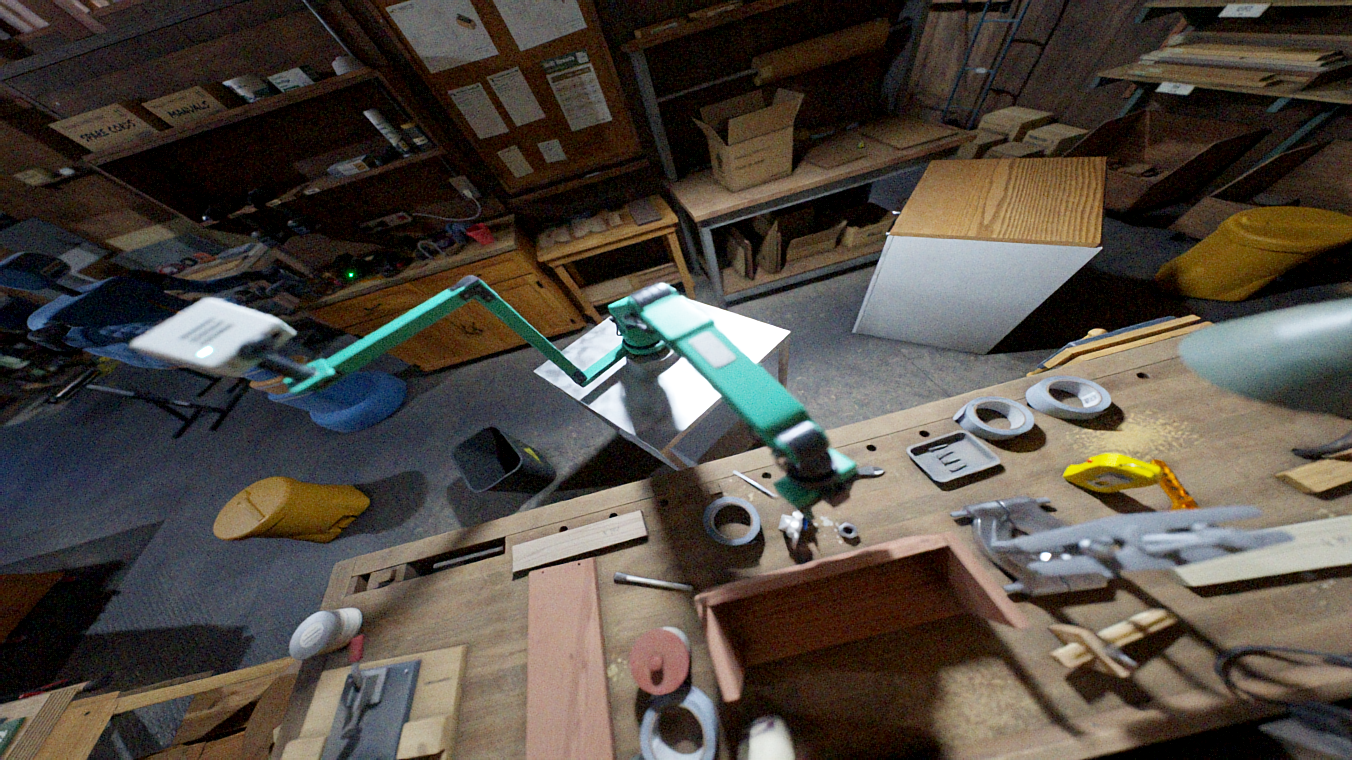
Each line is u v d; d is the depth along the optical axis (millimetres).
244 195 1640
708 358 447
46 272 1311
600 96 1619
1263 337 315
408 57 1370
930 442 716
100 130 1244
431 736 565
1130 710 455
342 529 1865
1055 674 495
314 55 1312
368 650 698
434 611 720
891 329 1857
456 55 1398
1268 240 1417
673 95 1609
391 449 2168
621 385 995
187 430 2752
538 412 2116
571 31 1412
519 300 2083
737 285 2230
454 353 2358
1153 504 593
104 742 1437
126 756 1388
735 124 1403
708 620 496
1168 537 369
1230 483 590
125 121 1243
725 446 1496
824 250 2257
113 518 2281
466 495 1843
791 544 666
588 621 638
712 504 703
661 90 1660
